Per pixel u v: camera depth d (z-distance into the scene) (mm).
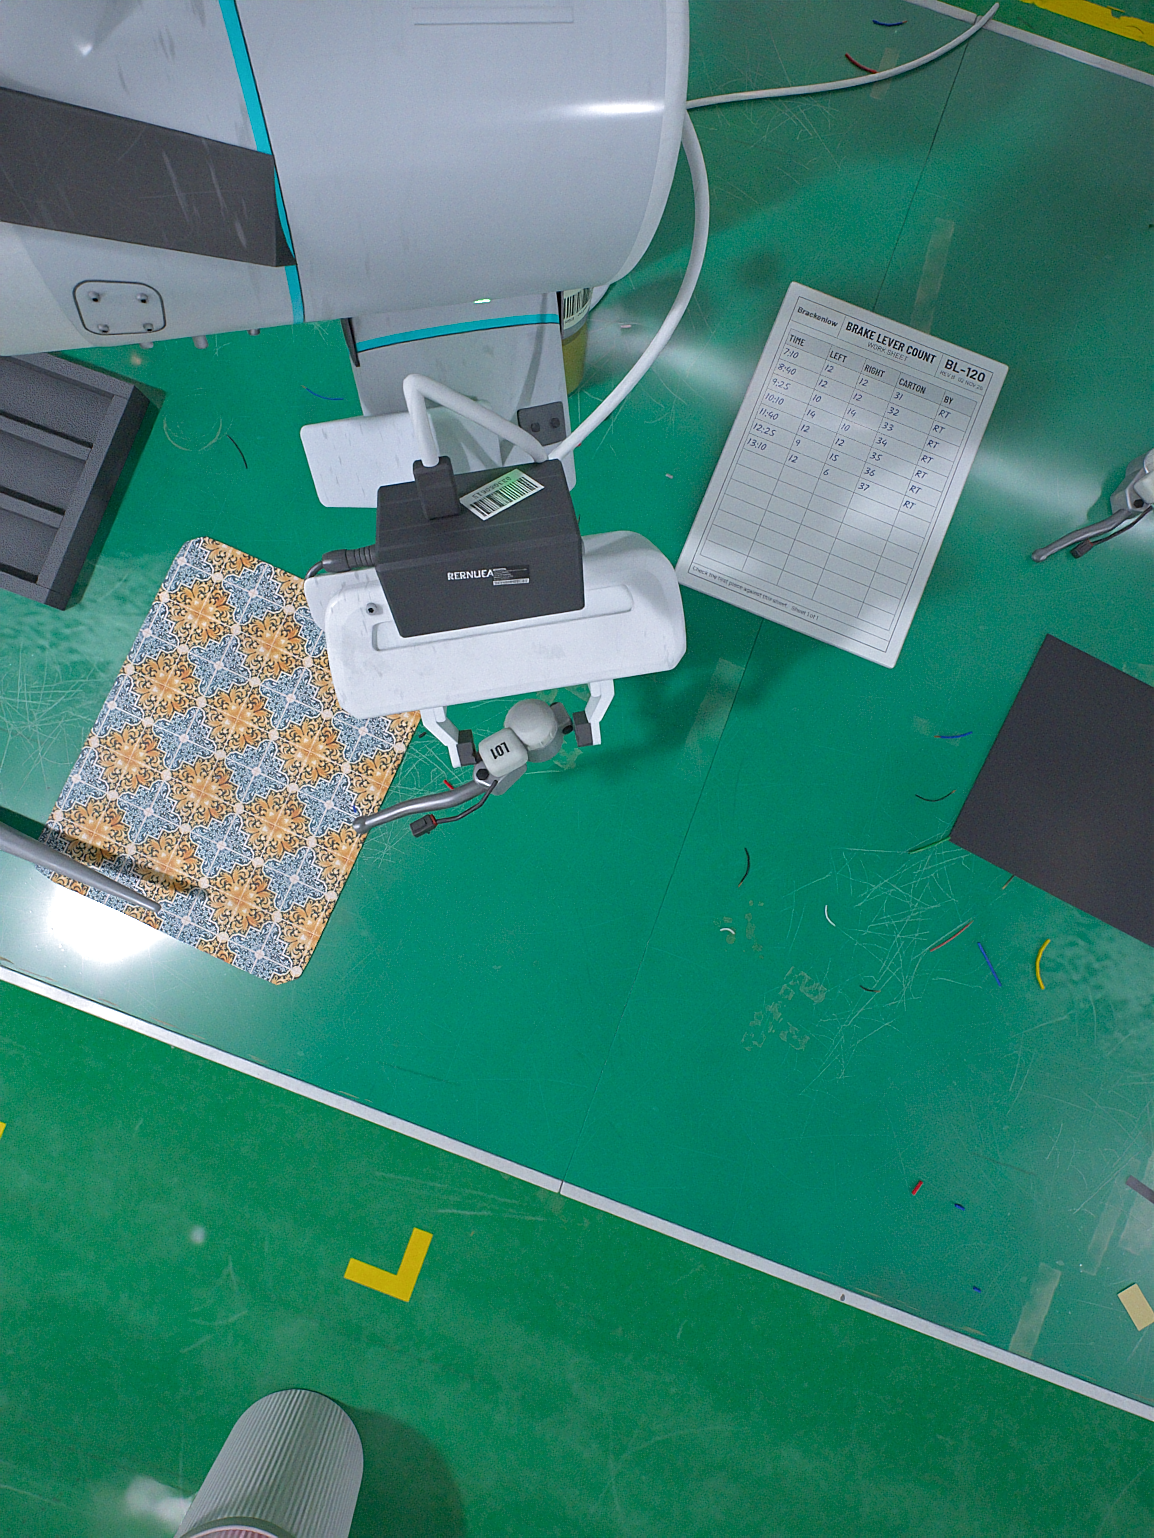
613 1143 569
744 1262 563
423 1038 573
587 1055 573
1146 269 609
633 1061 572
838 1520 1309
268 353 605
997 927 578
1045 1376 559
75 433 593
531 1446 1316
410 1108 570
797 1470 1314
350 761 584
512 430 207
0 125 135
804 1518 1309
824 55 620
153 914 577
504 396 278
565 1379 1323
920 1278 563
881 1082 571
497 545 206
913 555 593
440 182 172
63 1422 1318
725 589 592
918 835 582
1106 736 585
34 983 575
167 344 605
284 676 587
